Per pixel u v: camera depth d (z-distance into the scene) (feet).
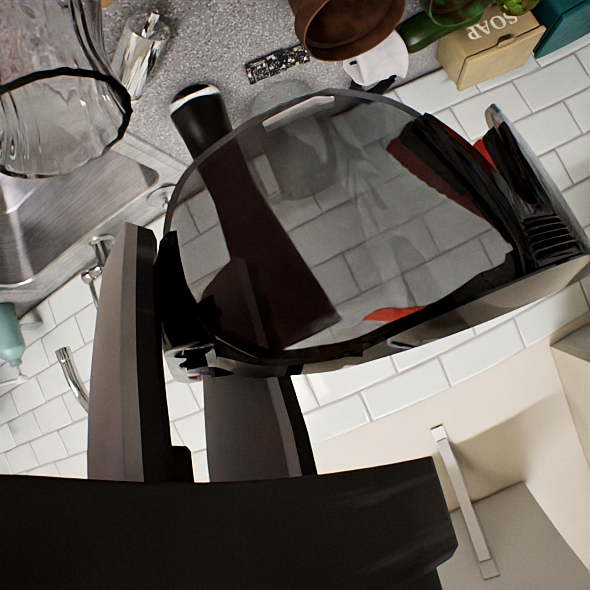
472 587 1.346
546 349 1.884
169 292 0.247
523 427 1.907
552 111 1.825
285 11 1.155
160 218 2.419
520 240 0.202
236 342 0.217
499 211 0.209
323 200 0.221
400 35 1.422
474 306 0.186
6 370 2.840
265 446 0.239
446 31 1.385
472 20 1.368
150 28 0.890
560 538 1.355
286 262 0.216
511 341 1.913
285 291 0.212
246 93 1.587
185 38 1.094
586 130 1.776
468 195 0.216
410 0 1.297
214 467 0.281
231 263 0.230
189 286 0.243
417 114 0.242
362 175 0.222
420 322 0.182
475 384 1.987
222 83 1.441
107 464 0.182
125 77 0.992
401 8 0.961
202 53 1.208
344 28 1.127
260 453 0.241
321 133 0.237
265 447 0.239
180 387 2.380
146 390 0.193
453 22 1.116
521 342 1.900
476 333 1.969
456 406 2.012
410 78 2.027
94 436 0.219
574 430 1.823
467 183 0.219
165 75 1.232
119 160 2.049
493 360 1.937
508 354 1.916
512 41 1.457
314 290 0.207
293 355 0.201
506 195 0.211
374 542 0.173
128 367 0.195
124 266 0.244
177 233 0.258
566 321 1.828
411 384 2.048
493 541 1.544
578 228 0.253
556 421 1.855
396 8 0.985
